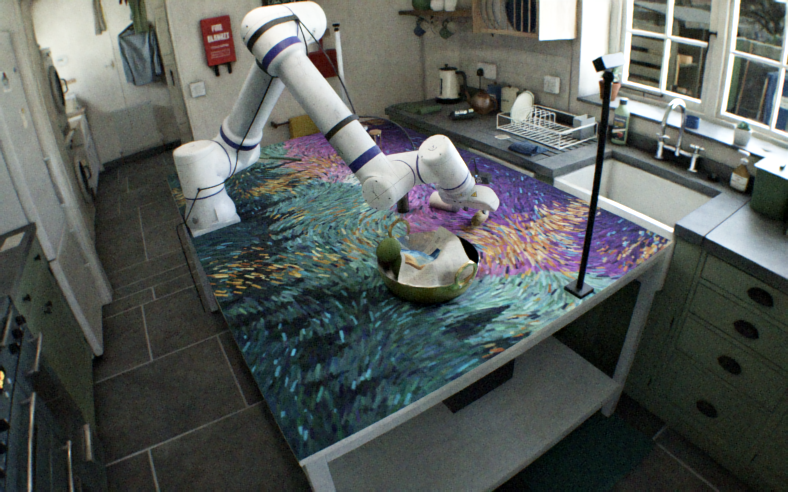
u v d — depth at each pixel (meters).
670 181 1.772
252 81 1.391
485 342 1.040
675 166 1.810
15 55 1.857
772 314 1.165
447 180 1.286
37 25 4.064
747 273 1.217
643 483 1.518
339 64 2.395
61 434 1.293
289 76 1.162
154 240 3.500
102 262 3.259
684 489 1.457
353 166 1.217
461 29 2.813
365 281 1.279
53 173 2.260
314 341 1.081
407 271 1.248
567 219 1.509
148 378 2.181
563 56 2.223
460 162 1.272
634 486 1.515
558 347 1.892
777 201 1.334
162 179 4.742
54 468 1.117
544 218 1.523
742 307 1.262
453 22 2.862
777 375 1.185
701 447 1.584
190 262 3.163
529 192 1.705
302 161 2.158
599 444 1.700
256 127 1.543
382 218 1.593
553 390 1.694
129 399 2.054
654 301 1.591
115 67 4.855
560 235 1.422
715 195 1.607
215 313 2.631
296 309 1.190
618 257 1.293
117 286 2.949
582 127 2.033
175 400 2.052
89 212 3.751
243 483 1.668
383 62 3.143
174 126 5.616
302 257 1.410
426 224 1.536
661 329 1.595
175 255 3.261
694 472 1.511
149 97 5.265
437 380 0.952
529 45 2.391
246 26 1.120
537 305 1.137
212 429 1.903
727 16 1.589
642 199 1.924
